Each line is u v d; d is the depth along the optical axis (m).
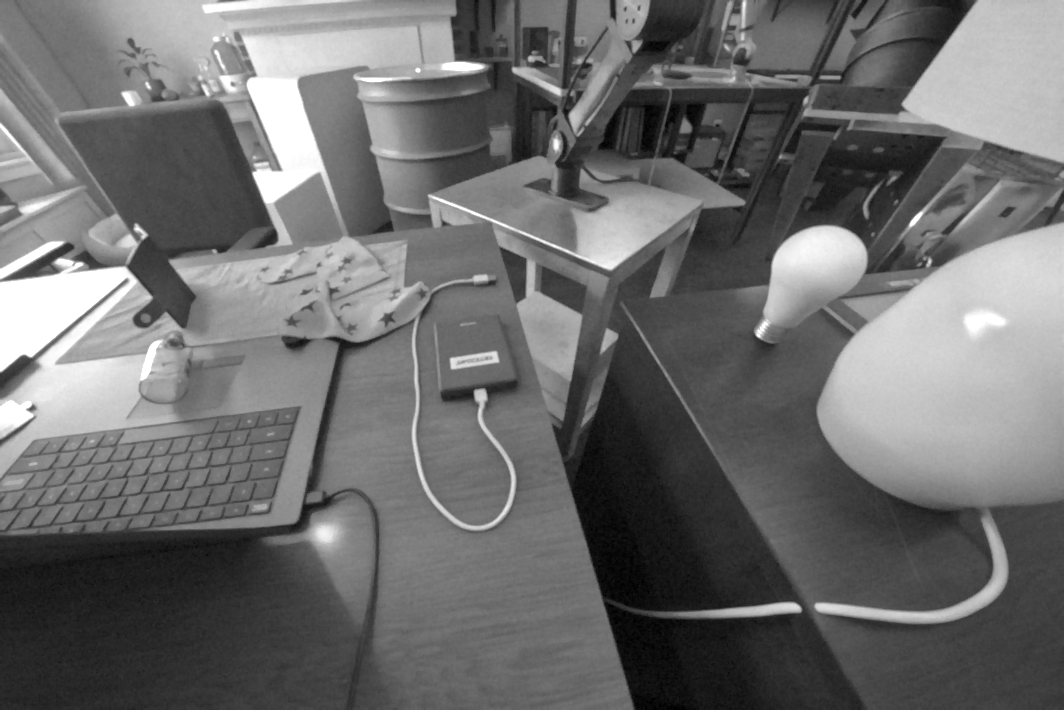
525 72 1.756
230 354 0.386
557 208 0.696
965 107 0.110
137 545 0.146
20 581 0.231
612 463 0.454
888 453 0.190
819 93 0.217
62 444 0.303
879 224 0.237
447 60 2.052
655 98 1.355
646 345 0.314
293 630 0.214
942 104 0.119
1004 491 0.156
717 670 0.262
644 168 2.322
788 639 0.189
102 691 0.190
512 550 0.249
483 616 0.220
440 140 1.508
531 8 2.224
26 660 0.199
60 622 0.214
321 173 1.779
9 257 1.691
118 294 0.503
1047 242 0.138
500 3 2.183
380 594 0.230
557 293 1.698
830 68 2.726
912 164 0.219
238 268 0.541
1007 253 0.148
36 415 0.341
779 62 2.651
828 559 0.184
